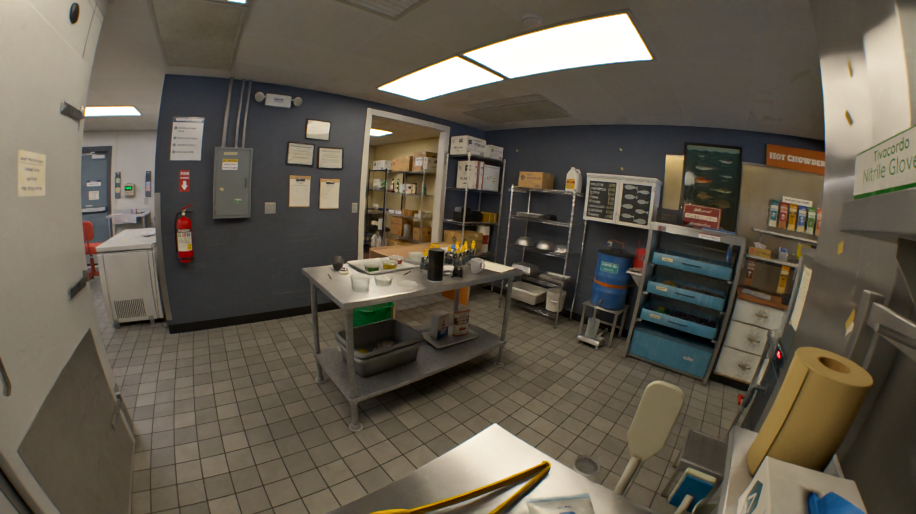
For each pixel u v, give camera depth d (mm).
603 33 1374
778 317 1768
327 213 3232
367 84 2698
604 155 3346
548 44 1641
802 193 1795
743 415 1674
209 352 2113
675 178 2773
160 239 2051
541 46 1684
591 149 3457
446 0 1289
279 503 1032
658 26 1162
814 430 154
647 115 2623
